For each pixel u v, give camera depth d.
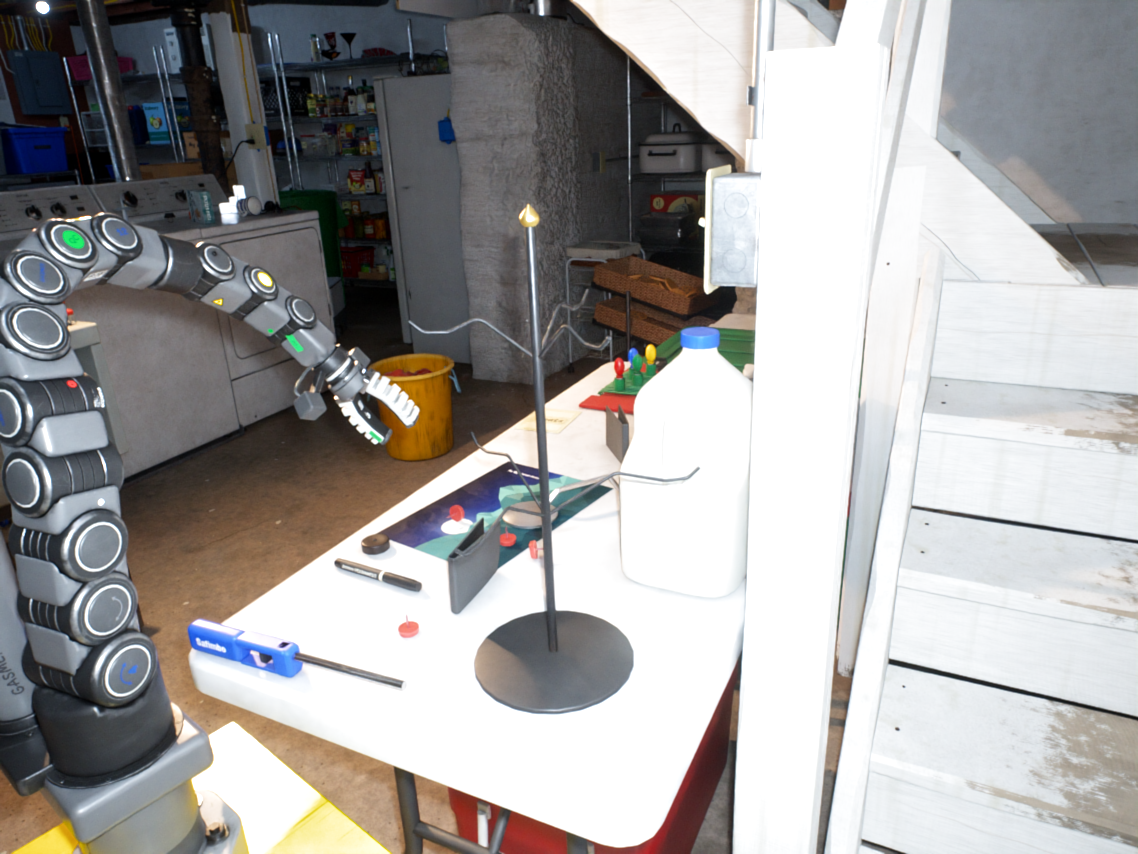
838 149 0.663
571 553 1.054
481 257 4.015
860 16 0.813
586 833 0.680
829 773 1.642
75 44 7.131
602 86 4.434
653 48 1.627
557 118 3.934
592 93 4.325
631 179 4.779
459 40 3.675
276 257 3.681
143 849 0.720
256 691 0.831
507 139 3.740
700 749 1.377
